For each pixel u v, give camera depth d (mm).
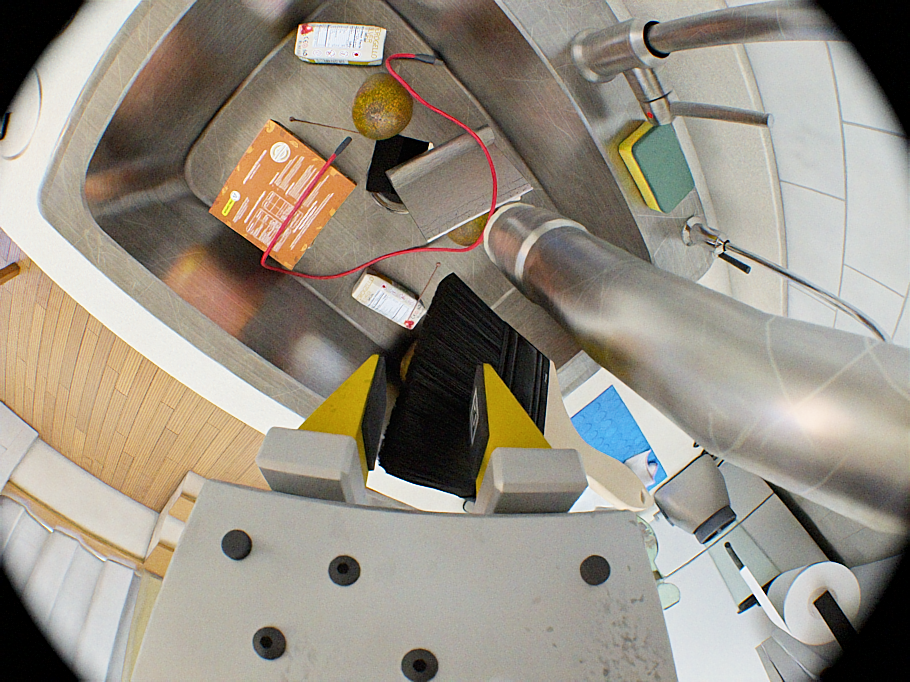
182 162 333
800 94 134
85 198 188
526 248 83
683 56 201
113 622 974
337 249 463
